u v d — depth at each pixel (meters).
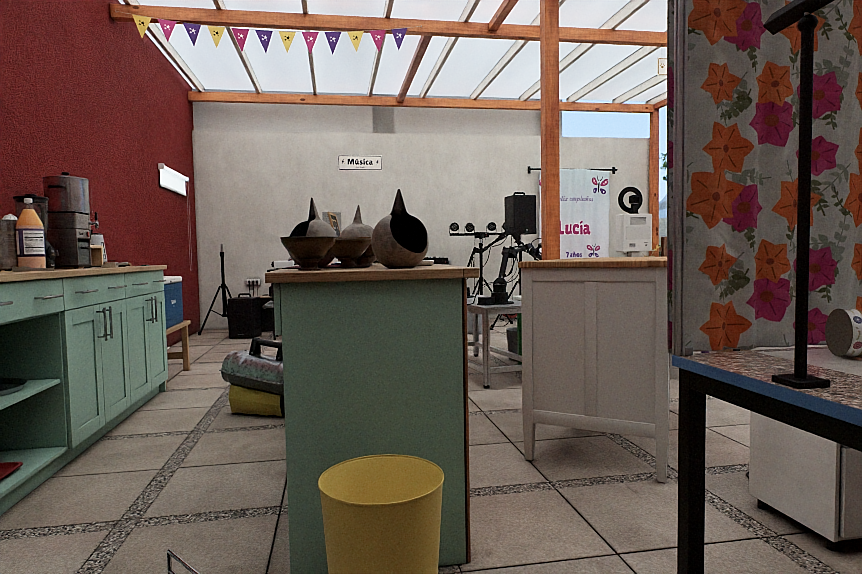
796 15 0.929
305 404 1.610
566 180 8.061
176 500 2.206
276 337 6.623
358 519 1.243
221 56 6.245
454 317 1.669
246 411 3.349
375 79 6.811
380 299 1.629
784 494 1.910
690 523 1.217
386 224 1.705
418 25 5.091
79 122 4.035
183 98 6.917
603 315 2.352
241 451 2.748
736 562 1.698
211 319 7.460
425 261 1.990
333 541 1.293
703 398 1.206
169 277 4.374
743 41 1.244
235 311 6.559
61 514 2.102
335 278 1.585
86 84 4.169
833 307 1.322
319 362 1.610
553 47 3.836
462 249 7.977
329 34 4.949
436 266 1.919
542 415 2.502
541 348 2.490
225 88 7.427
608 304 2.339
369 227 2.305
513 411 3.358
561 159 8.148
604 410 2.374
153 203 5.646
